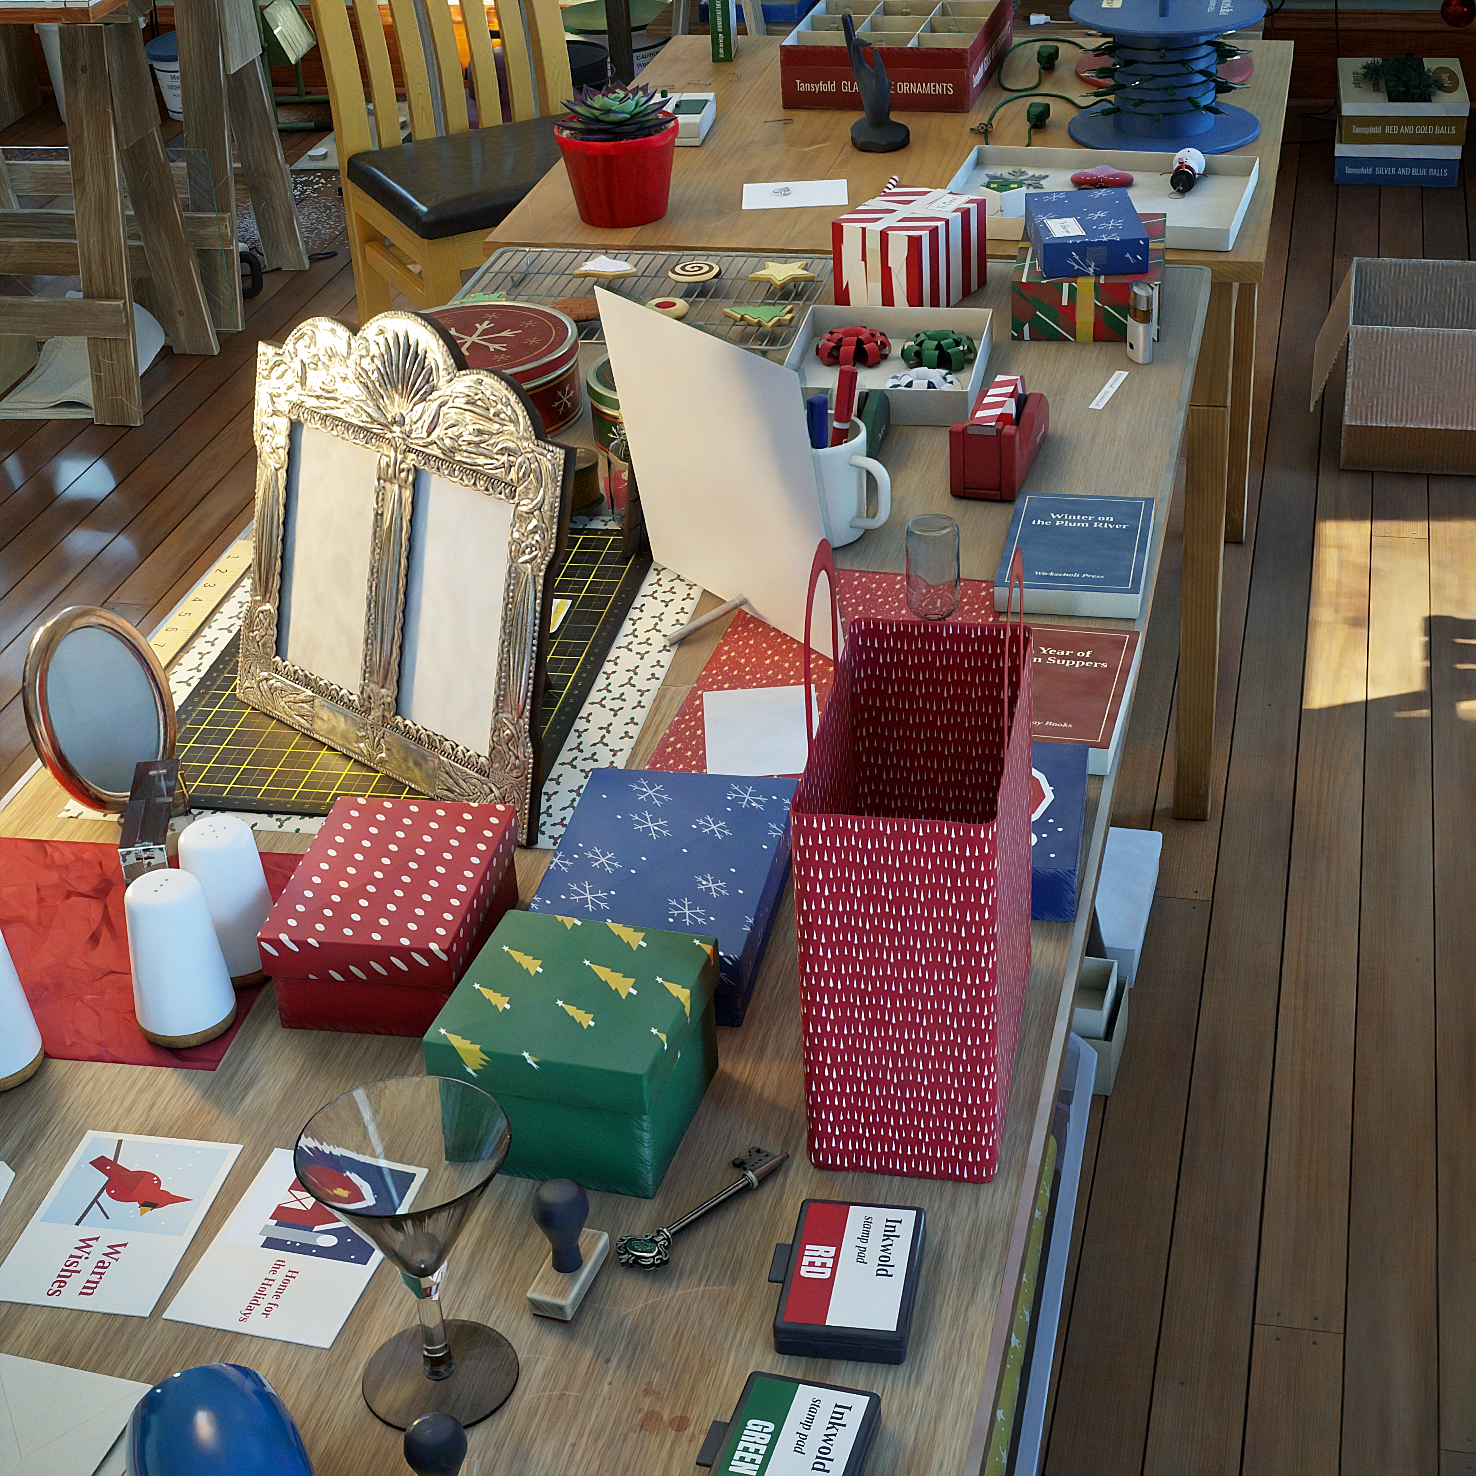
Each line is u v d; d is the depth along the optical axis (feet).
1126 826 9.732
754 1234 4.269
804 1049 4.276
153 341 14.510
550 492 5.110
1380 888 9.265
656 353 5.982
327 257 16.091
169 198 14.010
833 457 6.387
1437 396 12.052
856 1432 3.777
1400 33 17.371
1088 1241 7.705
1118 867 9.167
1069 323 7.675
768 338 7.702
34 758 10.680
